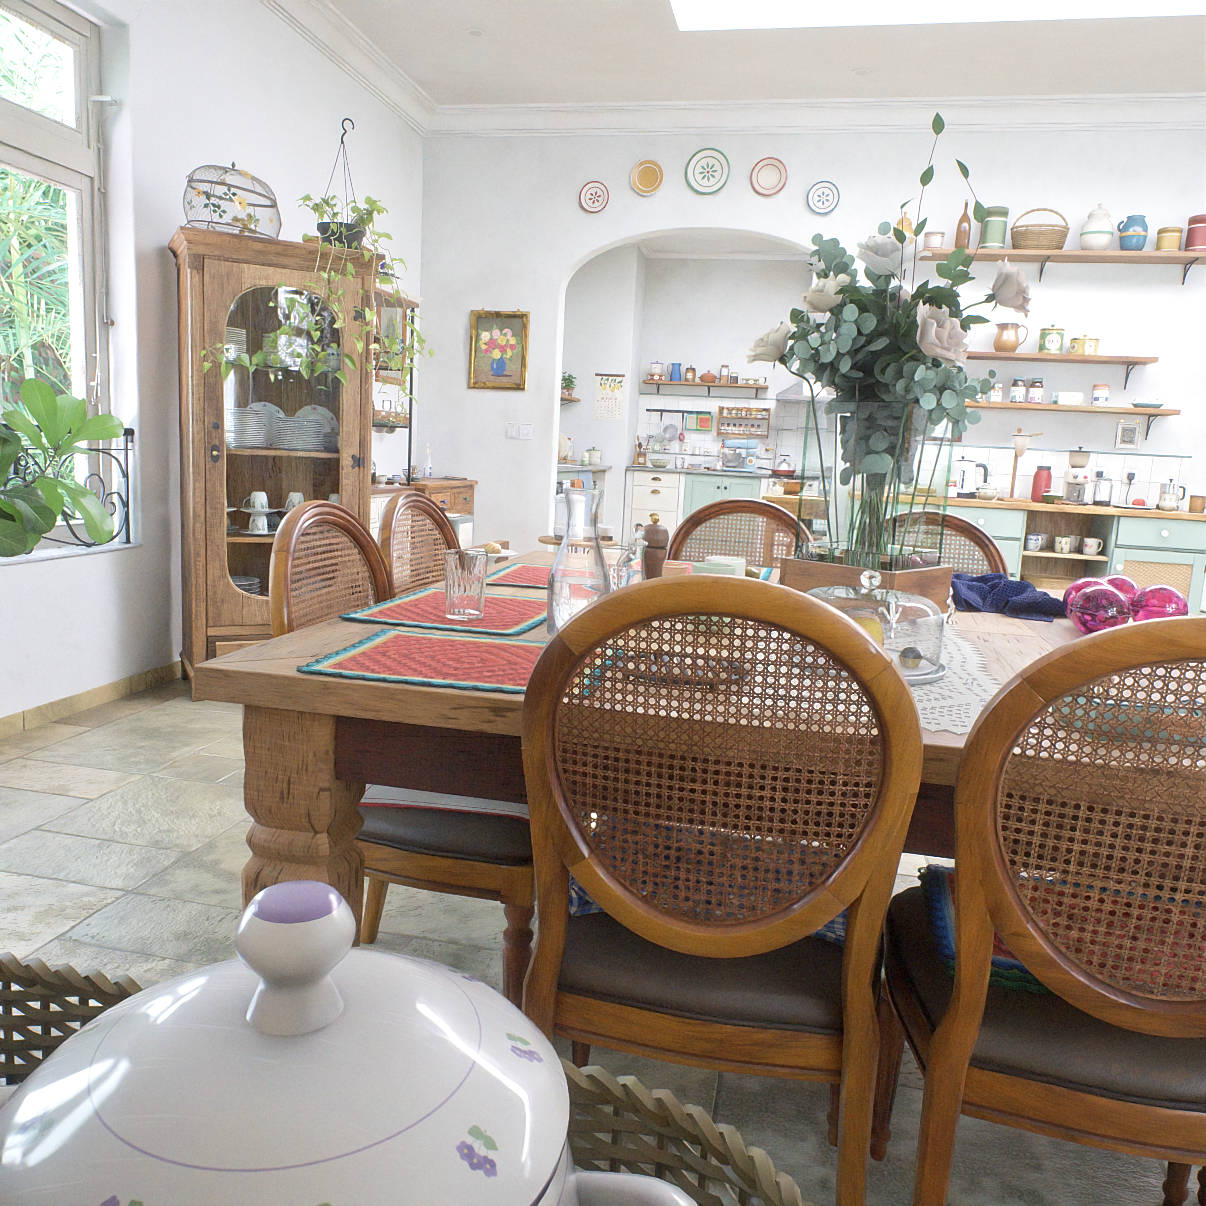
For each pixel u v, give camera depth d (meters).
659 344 10.534
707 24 4.863
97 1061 0.156
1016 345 5.695
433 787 1.295
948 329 1.567
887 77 5.348
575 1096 0.230
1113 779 0.983
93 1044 0.162
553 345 6.404
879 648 1.017
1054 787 1.006
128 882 2.366
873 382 1.803
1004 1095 1.110
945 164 5.773
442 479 6.457
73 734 3.454
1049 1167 1.566
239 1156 0.137
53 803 2.826
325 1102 0.145
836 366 1.747
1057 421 5.847
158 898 2.295
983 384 1.825
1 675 3.354
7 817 2.710
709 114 5.943
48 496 3.022
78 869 2.421
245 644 3.993
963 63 5.108
